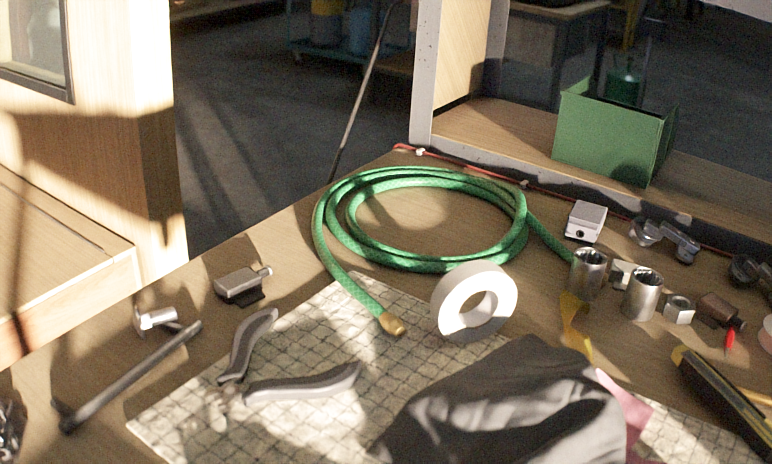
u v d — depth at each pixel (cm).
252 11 618.2
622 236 73.5
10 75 164.9
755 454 42.6
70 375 47.7
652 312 58.8
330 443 43.8
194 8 525.8
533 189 82.6
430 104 90.4
